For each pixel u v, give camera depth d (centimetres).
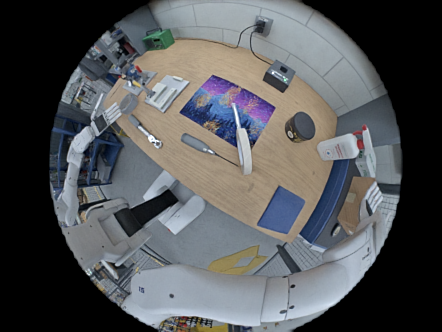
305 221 36.6
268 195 37.1
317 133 38.0
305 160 37.6
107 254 10.4
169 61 39.3
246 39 33.6
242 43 37.6
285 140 37.8
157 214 48.5
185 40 40.3
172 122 37.9
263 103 38.2
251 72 38.9
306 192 37.1
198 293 6.2
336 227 26.1
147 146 37.5
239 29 27.8
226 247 124.9
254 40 32.3
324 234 27.9
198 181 37.1
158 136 37.7
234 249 124.8
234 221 126.4
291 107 38.3
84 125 54.7
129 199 126.3
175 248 124.2
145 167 128.2
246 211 36.8
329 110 38.7
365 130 11.8
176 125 37.8
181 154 37.4
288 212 36.3
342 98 27.9
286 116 38.1
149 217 42.2
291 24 12.4
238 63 39.1
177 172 37.2
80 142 15.3
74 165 13.7
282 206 36.3
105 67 37.4
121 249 16.8
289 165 37.5
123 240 20.5
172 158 37.4
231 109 38.0
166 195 67.8
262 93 38.4
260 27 19.8
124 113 35.6
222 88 38.3
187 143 34.8
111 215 22.9
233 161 37.4
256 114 38.0
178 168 37.3
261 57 39.5
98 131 24.7
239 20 21.4
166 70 39.0
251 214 36.8
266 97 38.4
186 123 37.8
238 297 5.6
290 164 37.5
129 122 37.9
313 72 30.4
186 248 124.4
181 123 37.8
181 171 37.2
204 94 38.1
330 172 39.7
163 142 37.6
